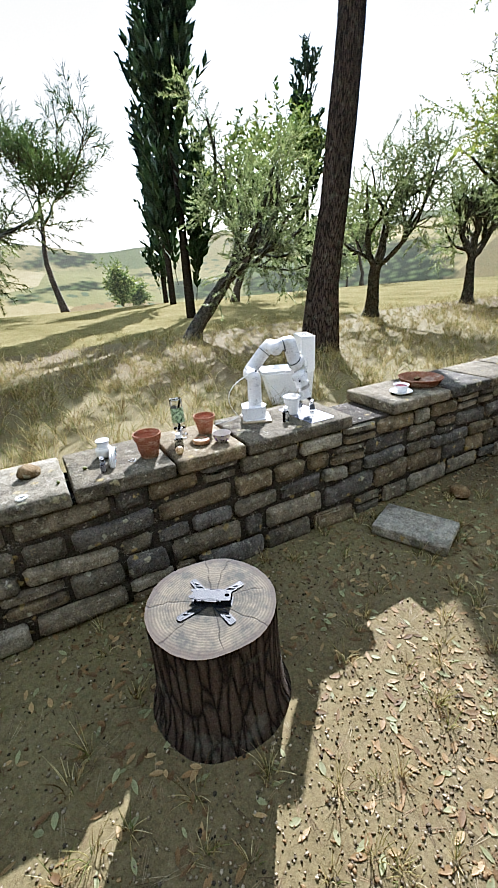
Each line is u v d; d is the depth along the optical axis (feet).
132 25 61.980
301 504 8.077
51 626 6.241
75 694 5.421
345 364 21.533
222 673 4.231
